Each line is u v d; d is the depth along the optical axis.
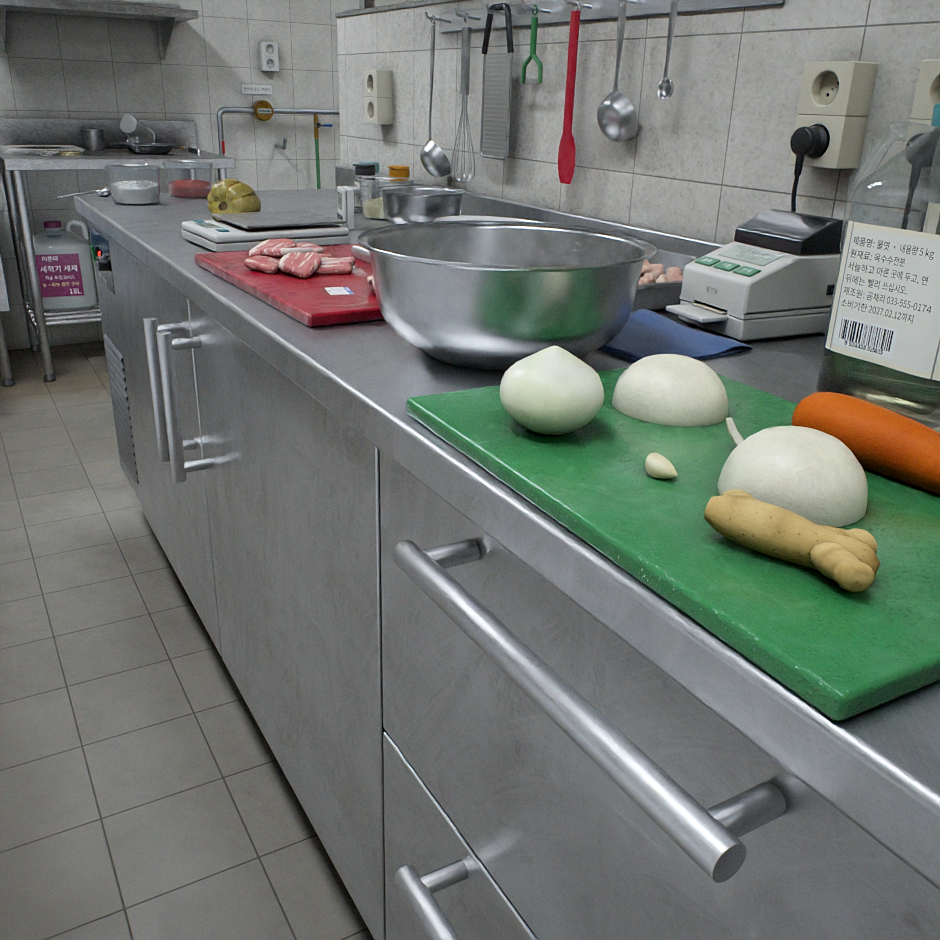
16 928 1.265
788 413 0.732
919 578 0.480
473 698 0.734
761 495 0.540
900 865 0.389
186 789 1.525
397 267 0.824
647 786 0.444
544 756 0.647
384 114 2.147
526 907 0.715
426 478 0.701
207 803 1.497
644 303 1.127
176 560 1.874
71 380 3.608
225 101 4.086
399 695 0.879
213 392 1.336
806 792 0.429
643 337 0.997
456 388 0.821
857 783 0.380
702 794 0.498
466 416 0.701
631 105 1.393
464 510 0.653
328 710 1.099
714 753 0.483
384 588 0.865
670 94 1.305
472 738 0.749
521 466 0.610
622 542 0.510
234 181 1.681
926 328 0.699
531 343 0.817
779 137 1.198
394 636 0.864
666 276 1.246
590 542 0.533
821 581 0.474
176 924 1.278
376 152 2.270
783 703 0.410
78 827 1.440
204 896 1.324
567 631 0.591
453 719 0.776
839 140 1.073
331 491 0.951
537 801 0.668
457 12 1.821
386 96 2.134
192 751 1.613
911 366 0.715
